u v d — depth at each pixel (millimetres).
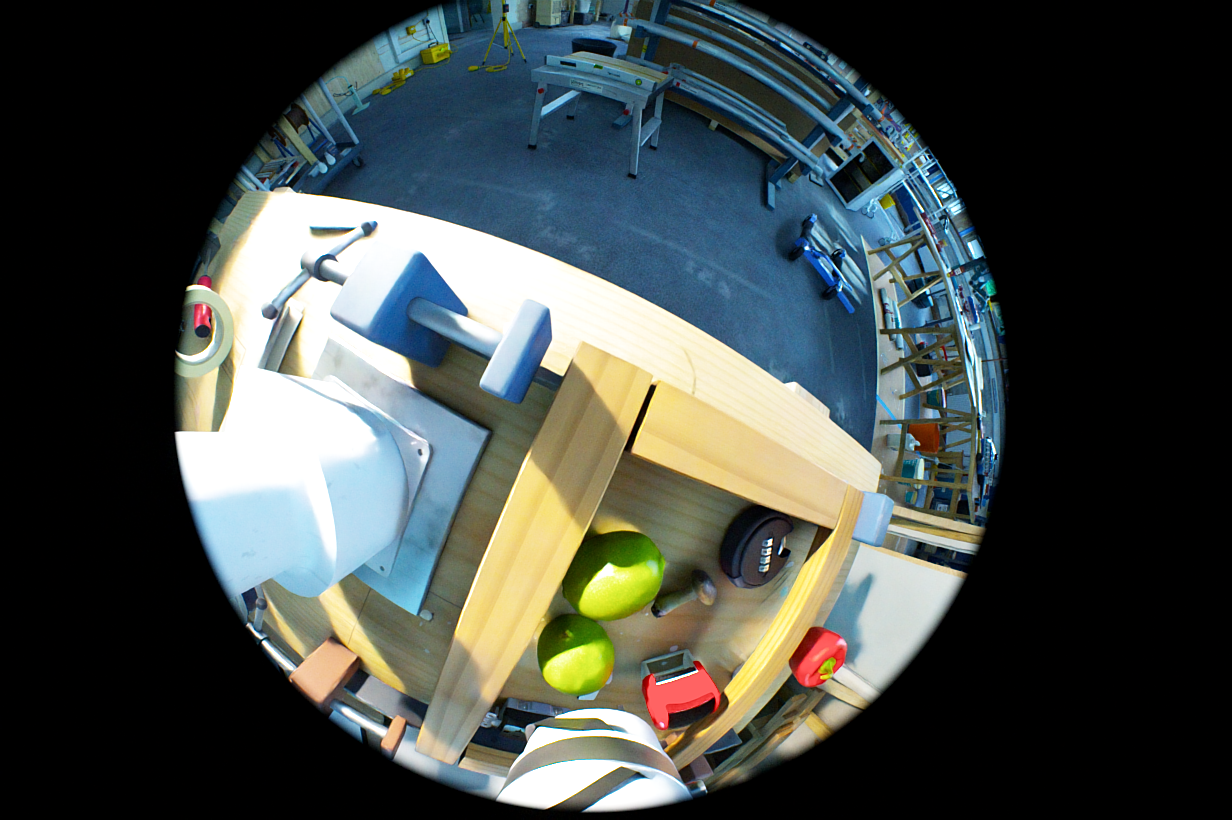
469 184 978
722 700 117
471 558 153
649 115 1261
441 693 83
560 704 139
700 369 195
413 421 151
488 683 91
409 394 152
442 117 1025
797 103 553
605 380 123
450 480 150
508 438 169
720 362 199
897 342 1386
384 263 93
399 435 144
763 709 551
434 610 141
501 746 97
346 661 96
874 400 1239
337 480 81
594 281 191
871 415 1213
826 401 1129
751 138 1253
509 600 103
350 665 95
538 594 106
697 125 1333
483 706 86
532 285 184
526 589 105
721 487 126
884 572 401
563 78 597
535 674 143
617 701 147
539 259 187
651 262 1047
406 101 1015
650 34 537
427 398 155
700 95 791
